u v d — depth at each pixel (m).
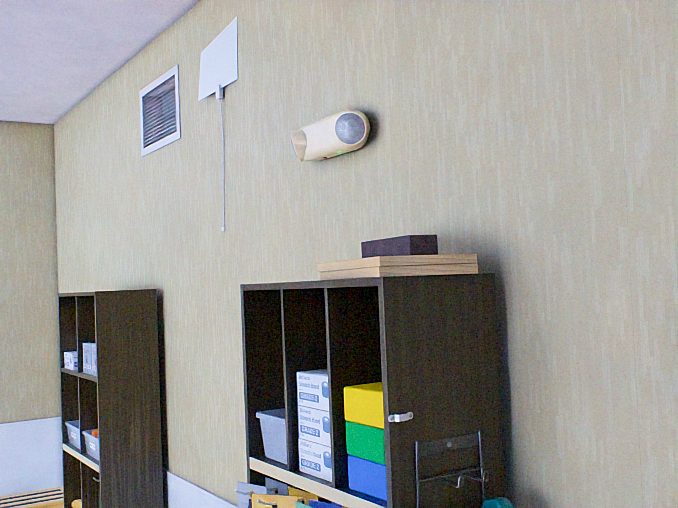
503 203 1.744
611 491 1.511
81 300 3.717
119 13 3.282
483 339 1.691
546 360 1.645
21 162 5.232
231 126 2.941
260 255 2.755
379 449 1.606
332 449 1.732
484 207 1.796
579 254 1.567
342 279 1.682
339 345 1.752
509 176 1.727
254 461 2.054
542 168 1.646
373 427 1.629
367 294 1.800
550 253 1.631
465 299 1.669
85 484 3.682
